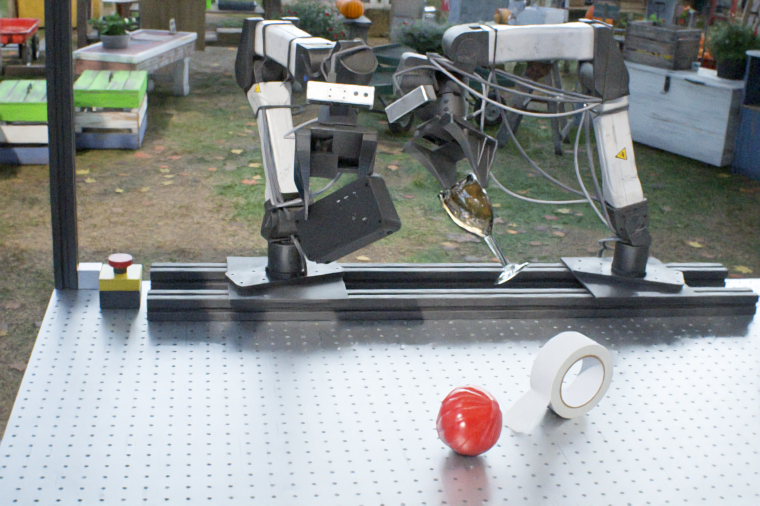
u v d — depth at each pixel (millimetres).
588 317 1787
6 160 5659
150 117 6938
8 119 5583
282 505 1193
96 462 1250
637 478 1293
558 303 1766
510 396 1491
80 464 1243
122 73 6488
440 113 1642
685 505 1238
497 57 1650
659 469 1317
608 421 1434
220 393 1444
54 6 1601
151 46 7029
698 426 1433
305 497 1212
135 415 1368
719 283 1952
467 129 1599
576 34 1662
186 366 1516
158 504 1176
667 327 1766
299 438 1342
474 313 1747
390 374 1535
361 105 1371
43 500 1163
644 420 1442
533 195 5714
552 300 1762
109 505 1165
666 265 1949
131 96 6028
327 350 1600
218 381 1478
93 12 10484
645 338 1716
